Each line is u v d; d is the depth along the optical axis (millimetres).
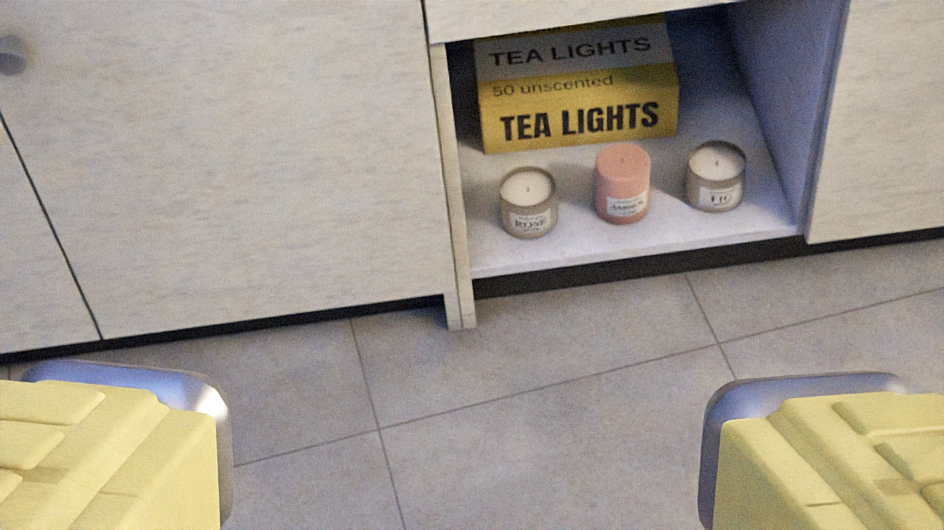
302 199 1634
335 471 1753
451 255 1737
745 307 1865
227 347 1893
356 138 1570
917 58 1572
